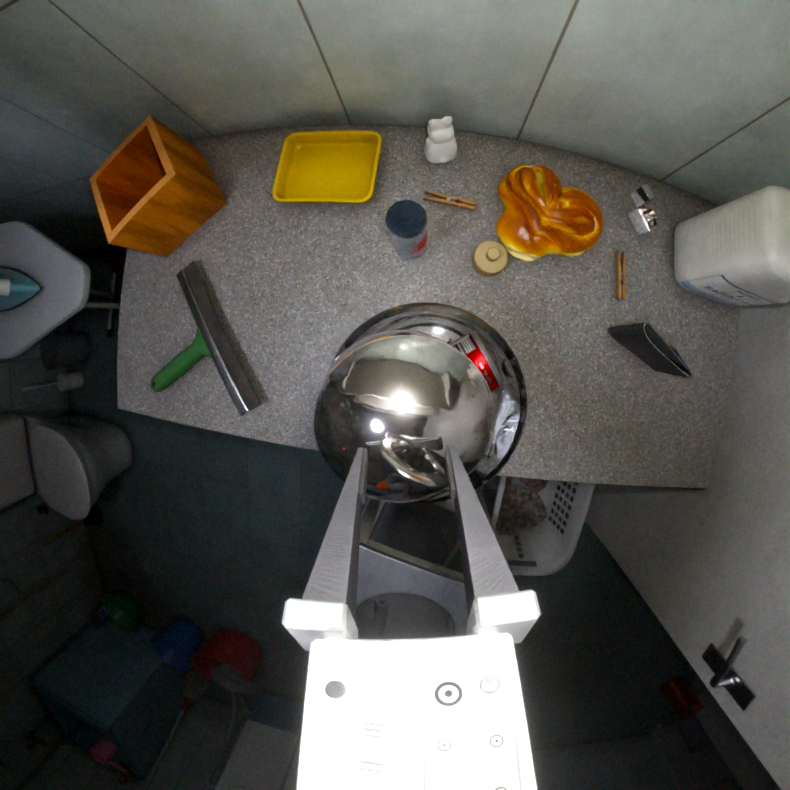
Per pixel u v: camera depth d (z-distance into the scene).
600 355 0.484
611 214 0.451
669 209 0.439
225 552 1.549
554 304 0.479
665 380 0.480
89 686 1.122
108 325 1.396
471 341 0.373
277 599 1.568
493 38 0.244
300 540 1.500
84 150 0.425
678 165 0.370
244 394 0.503
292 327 0.509
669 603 0.641
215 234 0.495
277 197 0.453
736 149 0.277
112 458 1.336
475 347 0.367
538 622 1.493
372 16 0.229
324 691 0.081
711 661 0.438
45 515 1.313
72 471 1.048
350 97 0.384
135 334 0.529
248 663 1.466
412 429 0.195
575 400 0.496
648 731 1.633
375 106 0.406
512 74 0.297
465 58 0.284
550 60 0.258
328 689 0.081
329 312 0.502
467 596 0.133
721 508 0.572
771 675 0.308
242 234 0.493
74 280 0.518
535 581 1.458
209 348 0.496
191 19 0.206
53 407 1.396
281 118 0.436
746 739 0.292
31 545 1.190
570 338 0.484
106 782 0.961
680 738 1.480
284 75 0.327
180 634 1.520
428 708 0.077
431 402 0.198
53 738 1.006
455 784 0.057
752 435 0.523
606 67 0.242
